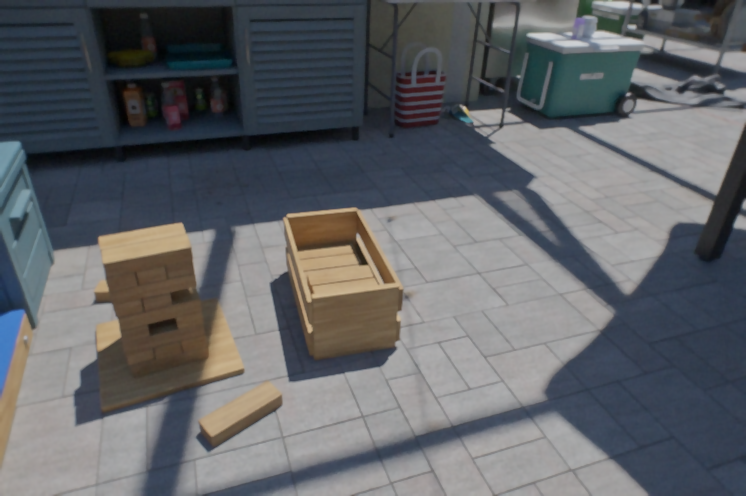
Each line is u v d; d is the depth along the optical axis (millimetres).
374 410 1310
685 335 1594
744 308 1720
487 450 1219
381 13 3209
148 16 2752
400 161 2712
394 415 1299
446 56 3484
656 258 1971
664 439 1262
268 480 1137
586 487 1146
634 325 1628
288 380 1388
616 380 1424
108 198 2253
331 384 1380
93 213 2135
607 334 1587
